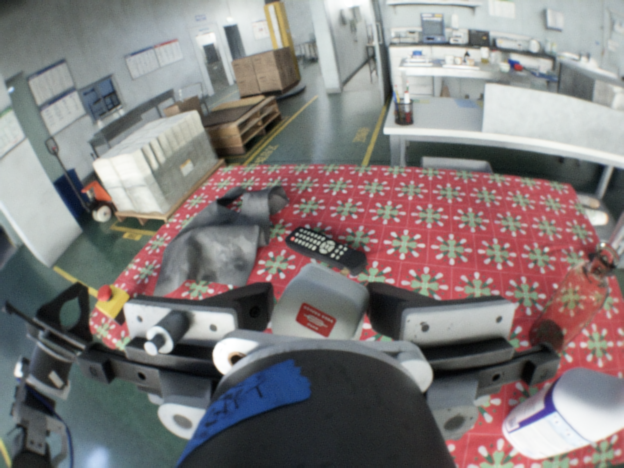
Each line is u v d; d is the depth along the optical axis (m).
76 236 2.666
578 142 0.736
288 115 4.036
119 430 0.999
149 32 4.916
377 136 2.883
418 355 0.061
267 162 2.876
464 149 2.393
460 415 0.056
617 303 0.307
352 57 5.483
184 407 0.058
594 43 2.079
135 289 0.610
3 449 0.691
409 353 0.062
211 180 0.964
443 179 0.705
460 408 0.056
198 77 6.857
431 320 0.080
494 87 0.779
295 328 0.138
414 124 1.048
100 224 2.755
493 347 0.075
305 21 9.926
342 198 0.722
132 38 4.546
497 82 3.282
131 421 1.045
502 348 0.074
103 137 3.209
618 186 1.542
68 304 1.804
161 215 2.276
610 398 0.109
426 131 1.003
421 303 0.087
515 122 0.826
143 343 0.081
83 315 0.268
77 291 0.268
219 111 3.653
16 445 0.133
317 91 4.954
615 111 0.562
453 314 0.080
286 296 0.137
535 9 2.315
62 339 0.239
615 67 2.074
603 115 0.607
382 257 0.547
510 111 0.809
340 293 0.129
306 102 4.443
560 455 0.189
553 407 0.163
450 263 0.498
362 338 0.427
